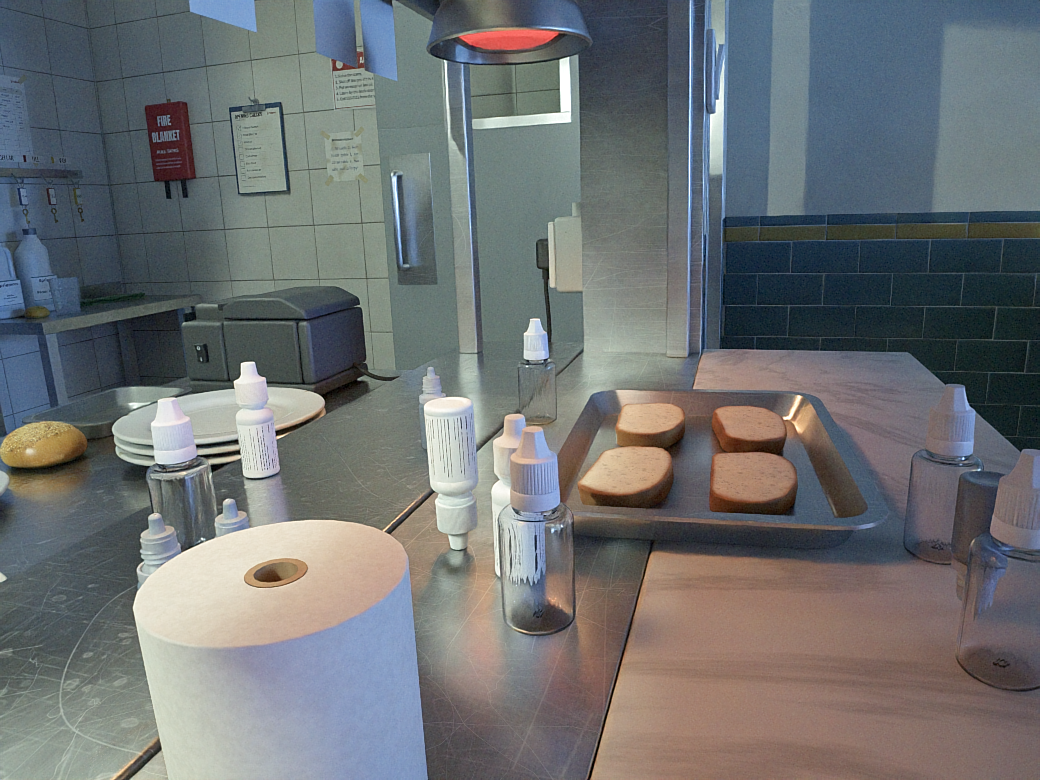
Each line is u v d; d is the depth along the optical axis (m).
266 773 0.172
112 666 0.291
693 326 0.870
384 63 0.768
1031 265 2.110
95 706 0.266
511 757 0.236
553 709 0.258
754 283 2.348
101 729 0.253
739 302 2.375
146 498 0.595
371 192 2.643
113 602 0.342
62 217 2.744
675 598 0.329
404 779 0.197
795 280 2.310
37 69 2.605
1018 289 2.135
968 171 2.099
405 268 2.010
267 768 0.171
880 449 0.514
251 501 0.463
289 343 0.880
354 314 0.973
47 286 2.520
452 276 2.002
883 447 0.518
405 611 0.195
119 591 0.352
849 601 0.320
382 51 0.763
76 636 0.313
